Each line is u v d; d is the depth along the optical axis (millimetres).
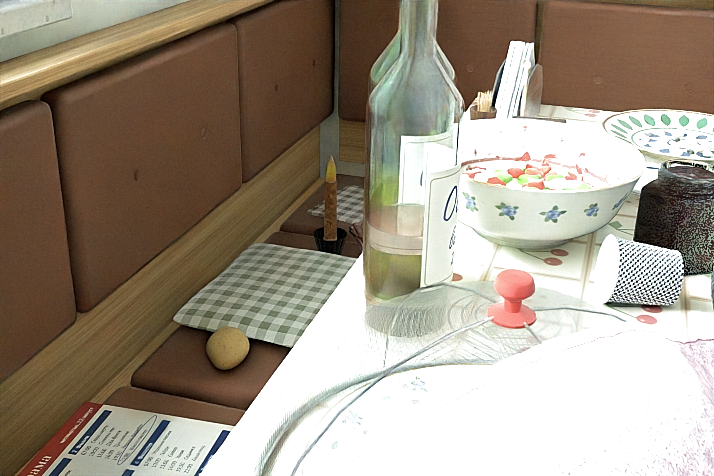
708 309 786
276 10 1573
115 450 1057
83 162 1064
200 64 1319
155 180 1238
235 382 1194
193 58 1295
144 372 1214
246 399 1168
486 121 1005
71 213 1068
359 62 1861
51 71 967
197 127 1339
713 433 472
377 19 1814
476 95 1813
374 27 1822
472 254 879
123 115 1135
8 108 955
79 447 1060
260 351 1267
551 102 1773
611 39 1692
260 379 1202
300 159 1911
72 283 1082
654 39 1668
